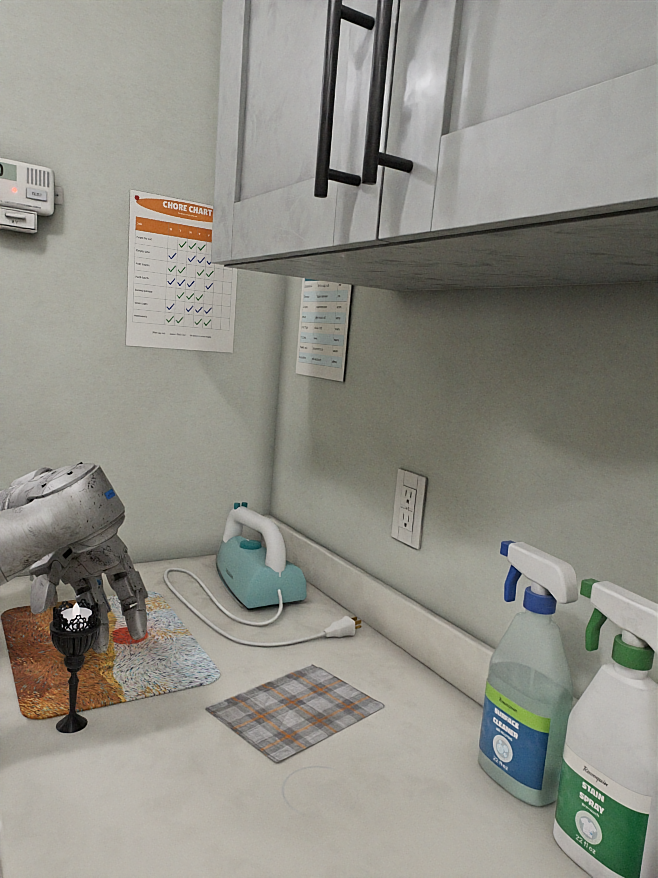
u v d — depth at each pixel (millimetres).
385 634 1076
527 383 843
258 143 785
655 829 592
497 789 732
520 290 851
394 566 1083
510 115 445
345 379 1201
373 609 1104
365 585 1123
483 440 909
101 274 1197
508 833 668
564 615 800
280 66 736
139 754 740
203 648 992
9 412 1158
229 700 857
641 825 588
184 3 1194
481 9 477
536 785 704
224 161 851
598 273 662
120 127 1173
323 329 1255
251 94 799
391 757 770
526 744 705
